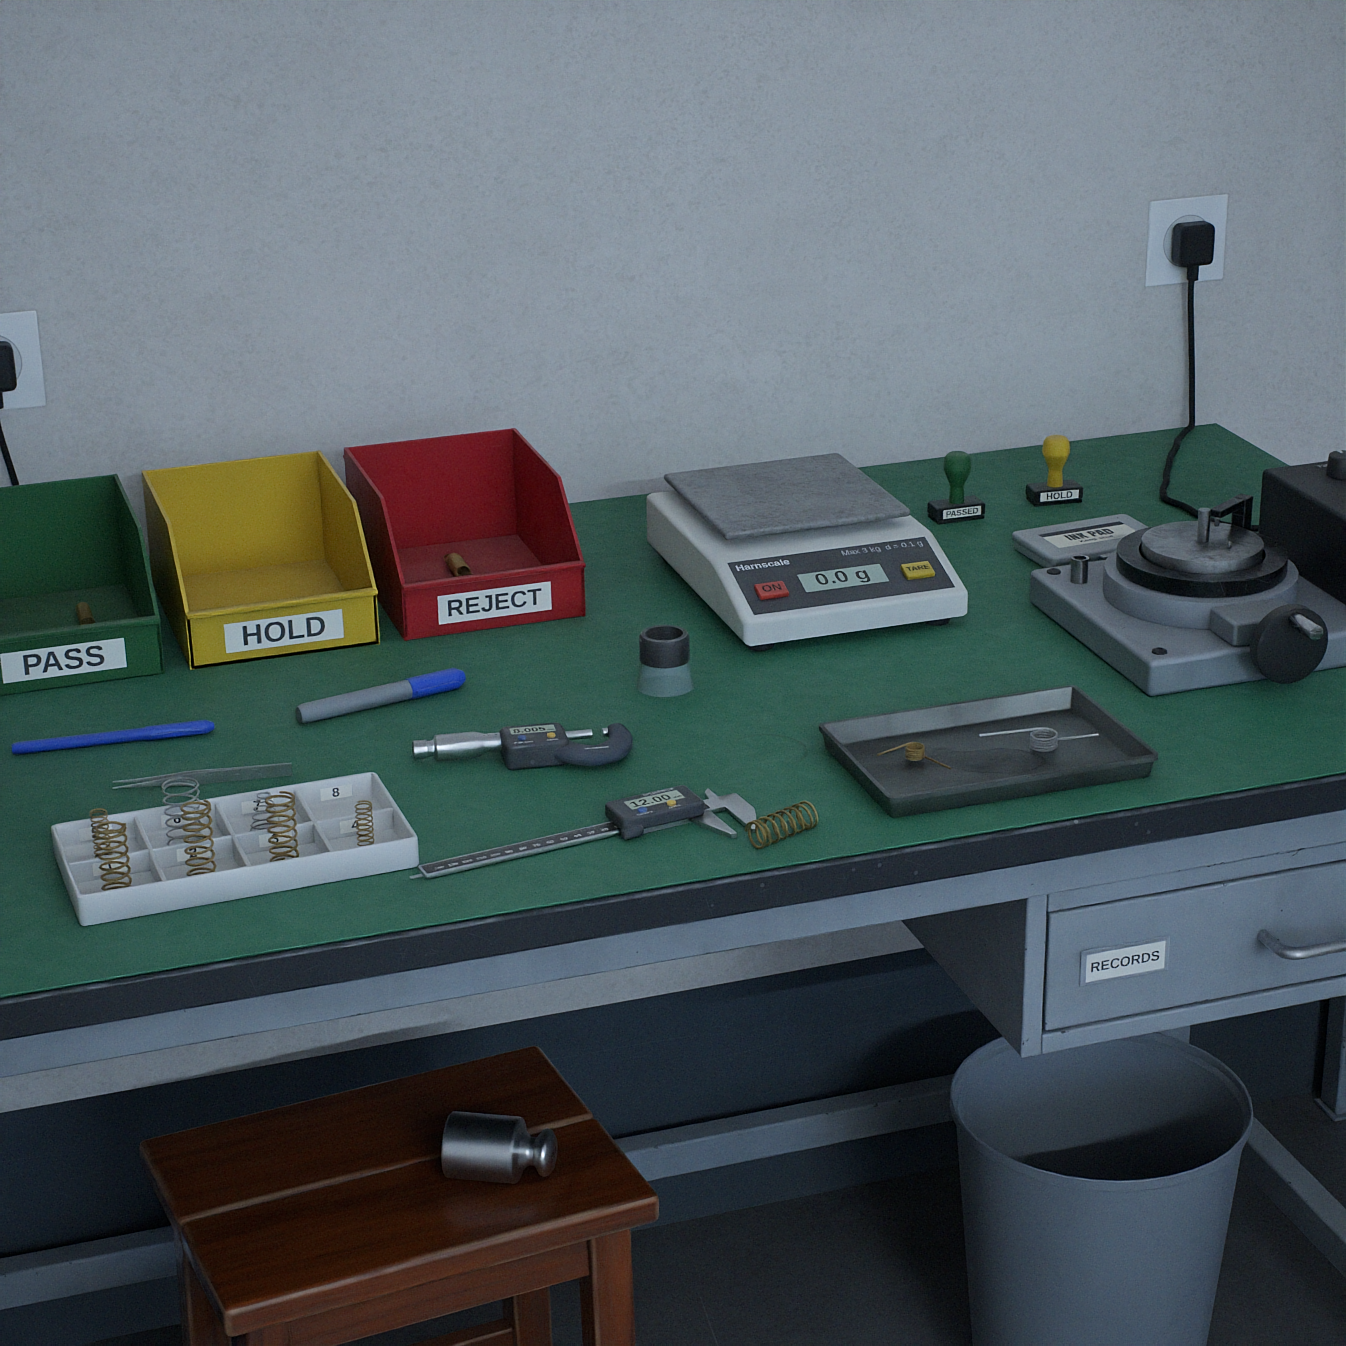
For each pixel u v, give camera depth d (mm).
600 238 2400
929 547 2202
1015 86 2473
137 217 2266
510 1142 2055
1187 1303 2434
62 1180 2572
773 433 2523
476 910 1744
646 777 1924
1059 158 2513
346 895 1766
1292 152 2587
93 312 2283
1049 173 2515
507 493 2365
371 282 2349
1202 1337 2486
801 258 2468
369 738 1995
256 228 2300
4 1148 2540
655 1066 2737
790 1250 2766
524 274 2390
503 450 2349
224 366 2335
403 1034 2631
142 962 1688
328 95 2279
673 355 2463
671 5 2344
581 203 2383
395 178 2323
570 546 2215
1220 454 2564
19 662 2074
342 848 1820
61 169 2232
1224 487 2477
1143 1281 2395
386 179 2320
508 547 2351
